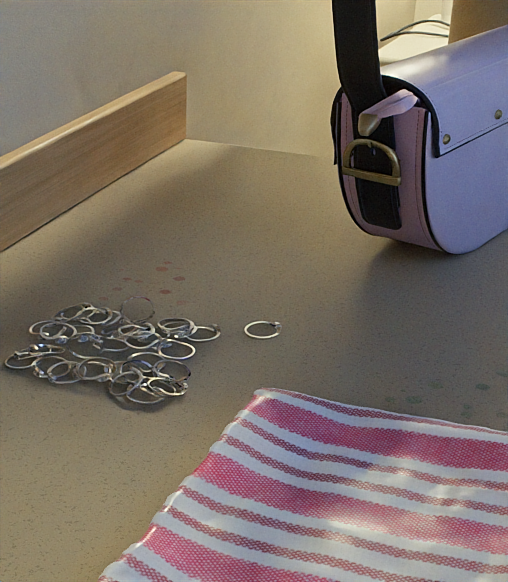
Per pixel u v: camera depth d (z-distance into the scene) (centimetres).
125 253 79.4
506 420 63.2
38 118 80.7
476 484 55.3
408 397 64.7
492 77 75.6
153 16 92.7
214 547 49.8
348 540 51.1
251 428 57.0
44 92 80.5
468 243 81.4
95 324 69.2
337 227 85.8
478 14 109.1
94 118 85.7
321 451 57.5
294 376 65.9
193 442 59.2
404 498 54.2
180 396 63.2
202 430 60.3
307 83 132.8
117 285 74.9
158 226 84.0
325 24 133.0
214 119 110.4
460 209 77.3
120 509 53.8
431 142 70.7
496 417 63.4
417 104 70.0
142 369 65.5
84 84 85.5
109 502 54.2
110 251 79.5
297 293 75.5
